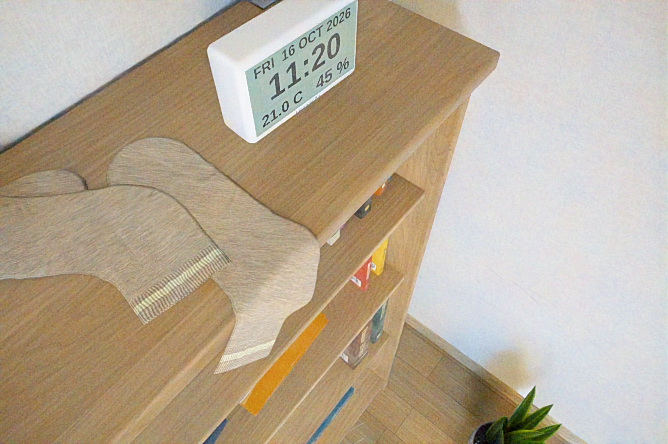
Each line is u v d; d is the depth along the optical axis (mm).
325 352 950
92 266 423
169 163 483
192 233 438
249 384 641
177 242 433
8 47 460
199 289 414
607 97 773
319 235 444
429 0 863
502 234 1138
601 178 873
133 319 400
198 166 481
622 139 802
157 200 456
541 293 1186
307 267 441
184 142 501
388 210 785
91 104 529
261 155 492
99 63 537
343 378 1244
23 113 503
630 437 1343
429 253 1391
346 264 734
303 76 487
